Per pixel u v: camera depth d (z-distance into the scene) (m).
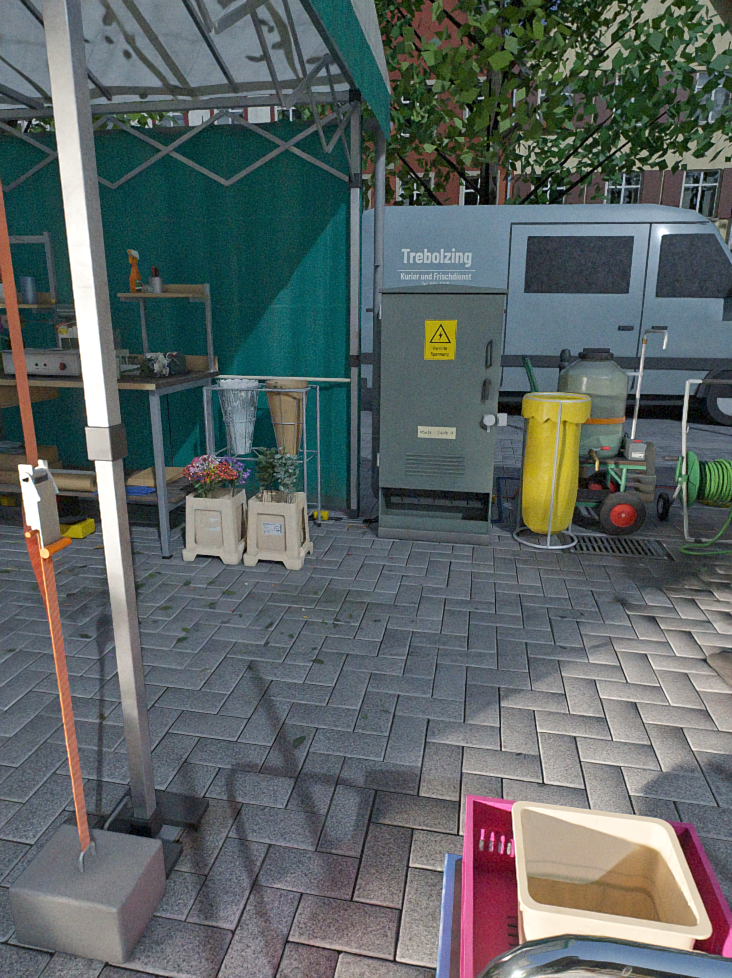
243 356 3.754
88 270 1.120
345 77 3.018
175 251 3.684
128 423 4.010
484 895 1.139
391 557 3.212
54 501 1.061
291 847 1.461
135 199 3.613
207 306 3.432
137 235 3.668
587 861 1.049
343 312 3.562
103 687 2.074
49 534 1.053
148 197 3.607
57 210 3.733
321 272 3.553
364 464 5.246
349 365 3.558
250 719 1.916
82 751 1.767
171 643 2.353
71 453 4.132
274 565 3.103
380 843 1.469
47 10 1.017
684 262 6.912
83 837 1.224
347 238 3.451
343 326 3.583
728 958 0.352
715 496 3.553
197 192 3.574
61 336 3.342
